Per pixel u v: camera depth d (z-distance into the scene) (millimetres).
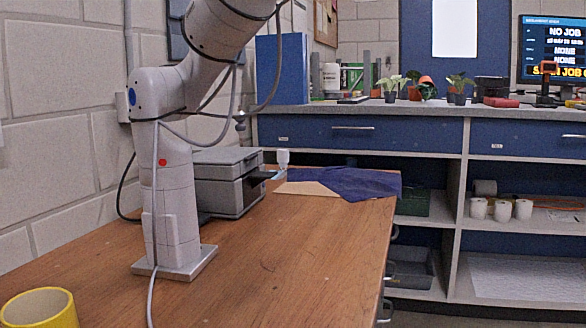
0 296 517
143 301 533
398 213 1603
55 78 706
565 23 1475
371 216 874
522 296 1508
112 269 629
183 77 579
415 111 1396
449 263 1579
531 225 1415
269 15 438
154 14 996
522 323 1493
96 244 733
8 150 613
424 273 1772
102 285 574
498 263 1824
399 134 1462
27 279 577
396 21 3156
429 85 1599
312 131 1568
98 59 818
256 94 1714
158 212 589
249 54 1615
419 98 1698
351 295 548
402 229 2072
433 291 1615
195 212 634
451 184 1717
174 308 518
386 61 3258
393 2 3126
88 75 793
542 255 1858
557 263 1761
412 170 1986
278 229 811
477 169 1879
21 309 365
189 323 484
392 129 1466
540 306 1427
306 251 700
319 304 528
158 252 606
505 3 2843
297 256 682
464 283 1662
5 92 600
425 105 1419
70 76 744
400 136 1462
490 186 1749
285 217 883
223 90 1412
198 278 605
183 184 598
